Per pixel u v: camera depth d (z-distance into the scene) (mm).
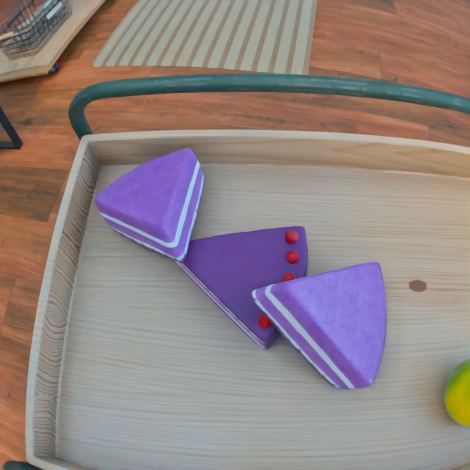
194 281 449
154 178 437
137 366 427
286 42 1475
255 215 492
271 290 333
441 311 428
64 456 385
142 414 405
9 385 1005
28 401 360
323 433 386
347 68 1409
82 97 435
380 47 1465
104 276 473
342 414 393
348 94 411
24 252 1179
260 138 474
